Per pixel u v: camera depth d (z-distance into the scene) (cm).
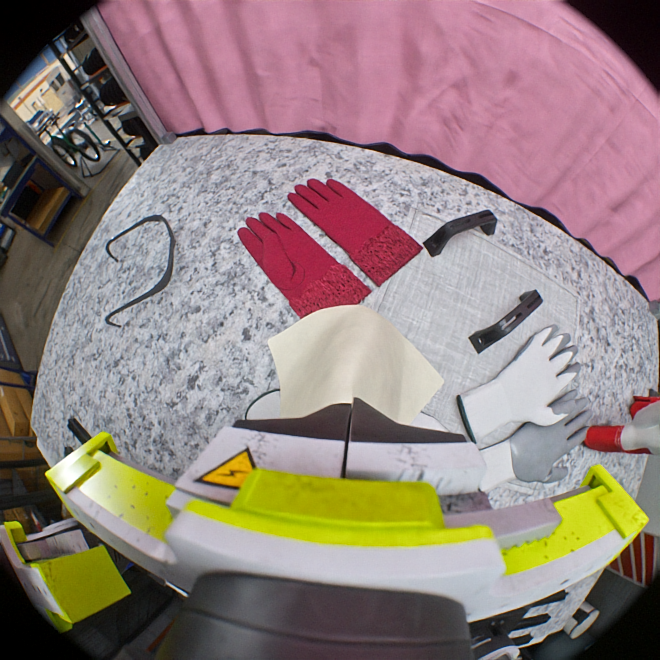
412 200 37.6
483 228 35.2
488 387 28.6
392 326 30.6
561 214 34.5
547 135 21.8
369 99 30.9
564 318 31.5
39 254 164.1
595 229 30.8
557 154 23.3
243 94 35.0
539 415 25.6
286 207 38.3
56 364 34.5
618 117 10.5
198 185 41.4
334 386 12.6
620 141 13.5
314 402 14.4
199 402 31.7
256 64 26.8
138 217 41.0
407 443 6.9
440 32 15.4
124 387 32.6
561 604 16.6
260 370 32.3
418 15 14.0
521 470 24.9
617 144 14.4
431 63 21.0
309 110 37.7
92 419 31.5
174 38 19.0
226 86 32.3
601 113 12.0
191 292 35.6
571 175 25.9
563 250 34.6
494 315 32.3
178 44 20.8
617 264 32.5
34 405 32.5
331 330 26.9
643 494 40.5
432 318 32.7
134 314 35.5
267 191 39.5
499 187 37.4
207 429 30.8
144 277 37.1
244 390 31.8
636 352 28.7
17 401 90.4
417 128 33.8
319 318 31.3
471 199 37.4
